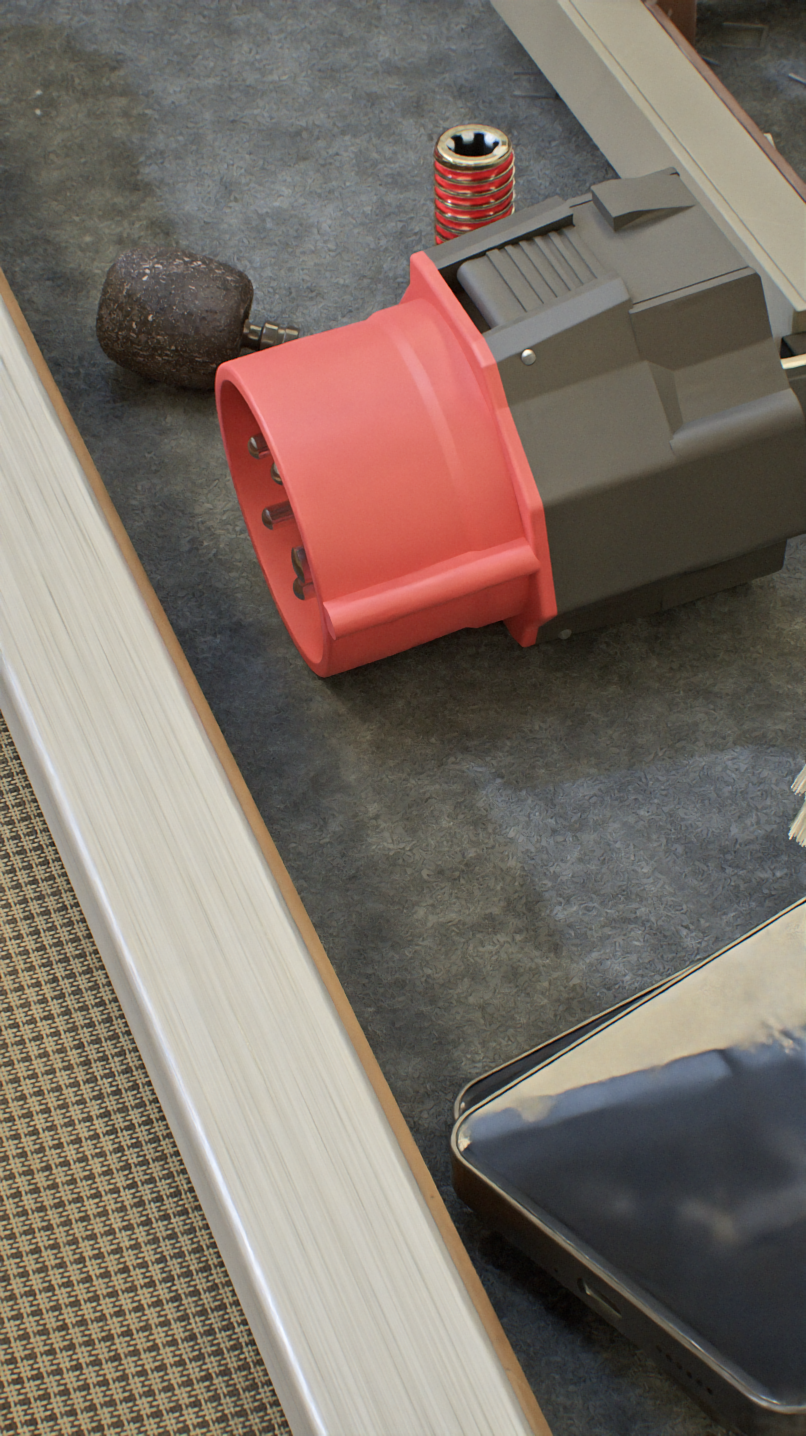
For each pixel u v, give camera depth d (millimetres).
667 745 647
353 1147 489
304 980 514
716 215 719
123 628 574
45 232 775
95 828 538
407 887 620
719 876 621
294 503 623
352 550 626
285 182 788
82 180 790
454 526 630
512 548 632
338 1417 456
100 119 808
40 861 556
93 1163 509
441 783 640
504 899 617
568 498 627
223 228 775
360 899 618
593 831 630
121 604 578
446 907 616
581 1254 535
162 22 839
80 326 748
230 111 810
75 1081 521
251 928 522
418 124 805
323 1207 482
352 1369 461
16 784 569
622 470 628
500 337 627
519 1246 546
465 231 752
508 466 629
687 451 630
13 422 615
